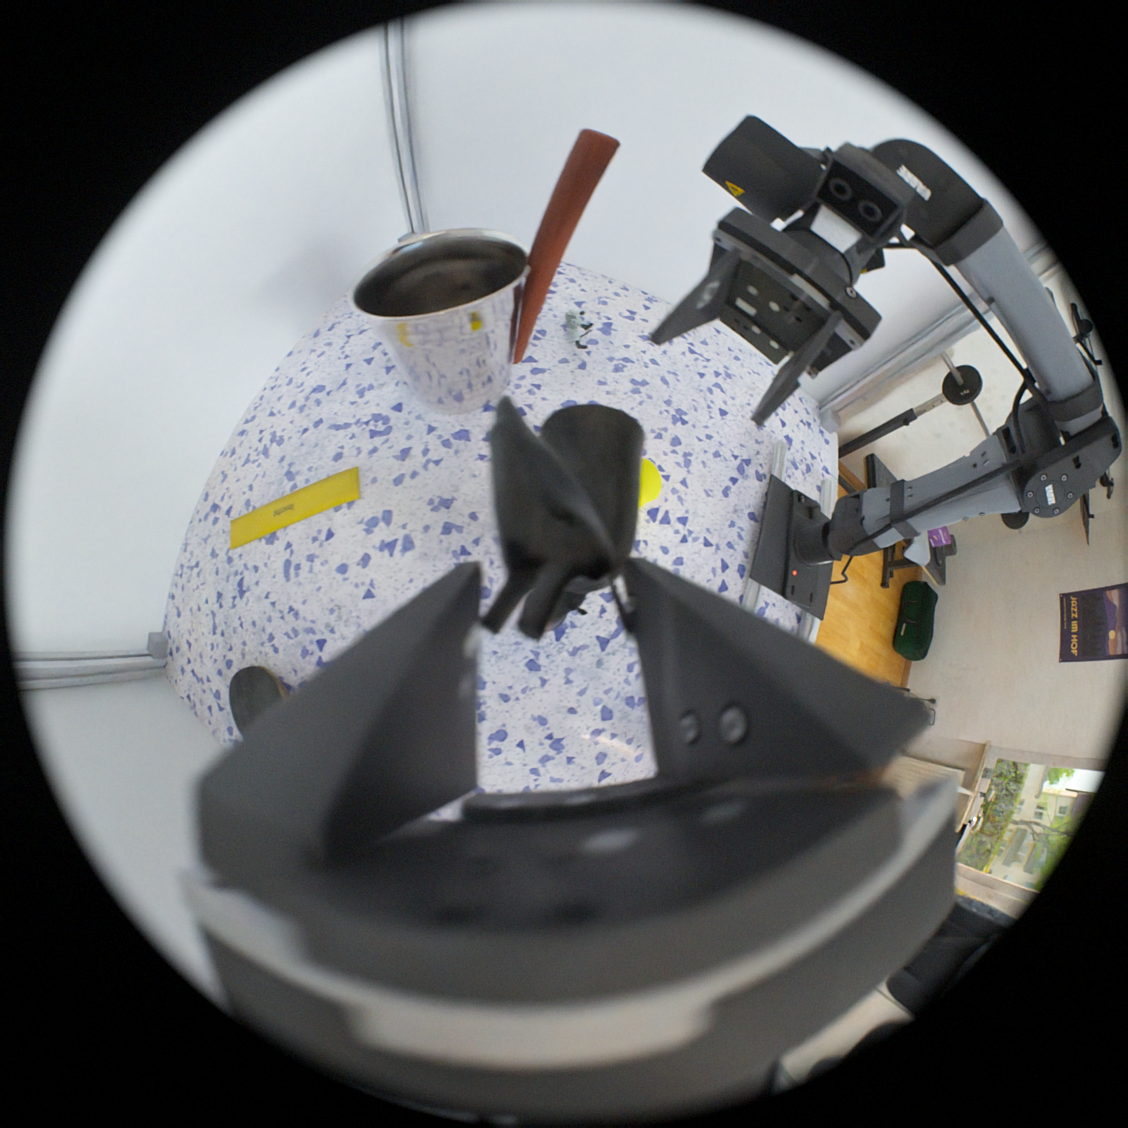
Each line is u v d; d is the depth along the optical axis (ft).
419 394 1.119
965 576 3.518
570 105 0.425
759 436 1.545
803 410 1.678
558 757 1.140
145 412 0.415
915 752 3.435
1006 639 2.053
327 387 1.200
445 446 1.256
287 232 0.582
